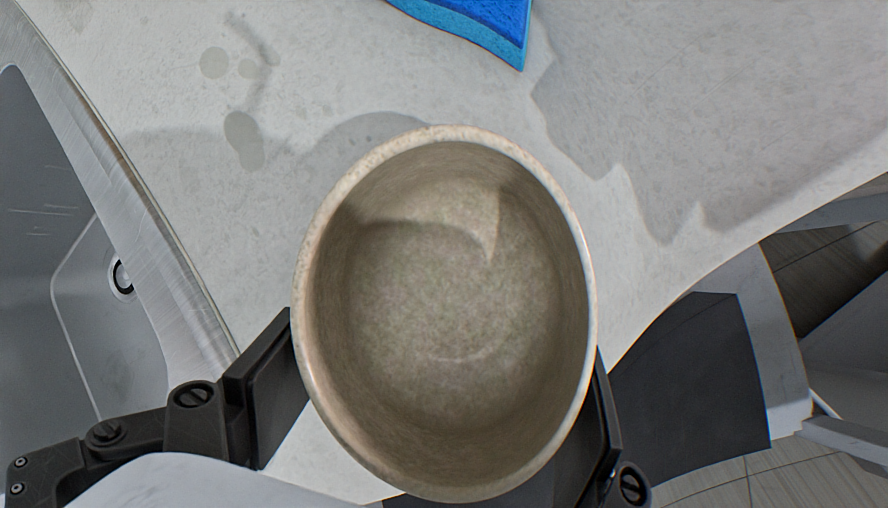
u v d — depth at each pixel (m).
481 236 0.073
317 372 0.082
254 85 0.139
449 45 0.065
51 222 0.631
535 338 0.058
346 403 0.084
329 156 0.121
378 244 0.100
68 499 0.081
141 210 0.206
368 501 0.121
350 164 0.115
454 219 0.080
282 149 0.137
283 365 0.086
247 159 0.151
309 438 0.144
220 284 0.175
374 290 0.105
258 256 0.156
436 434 0.079
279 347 0.083
